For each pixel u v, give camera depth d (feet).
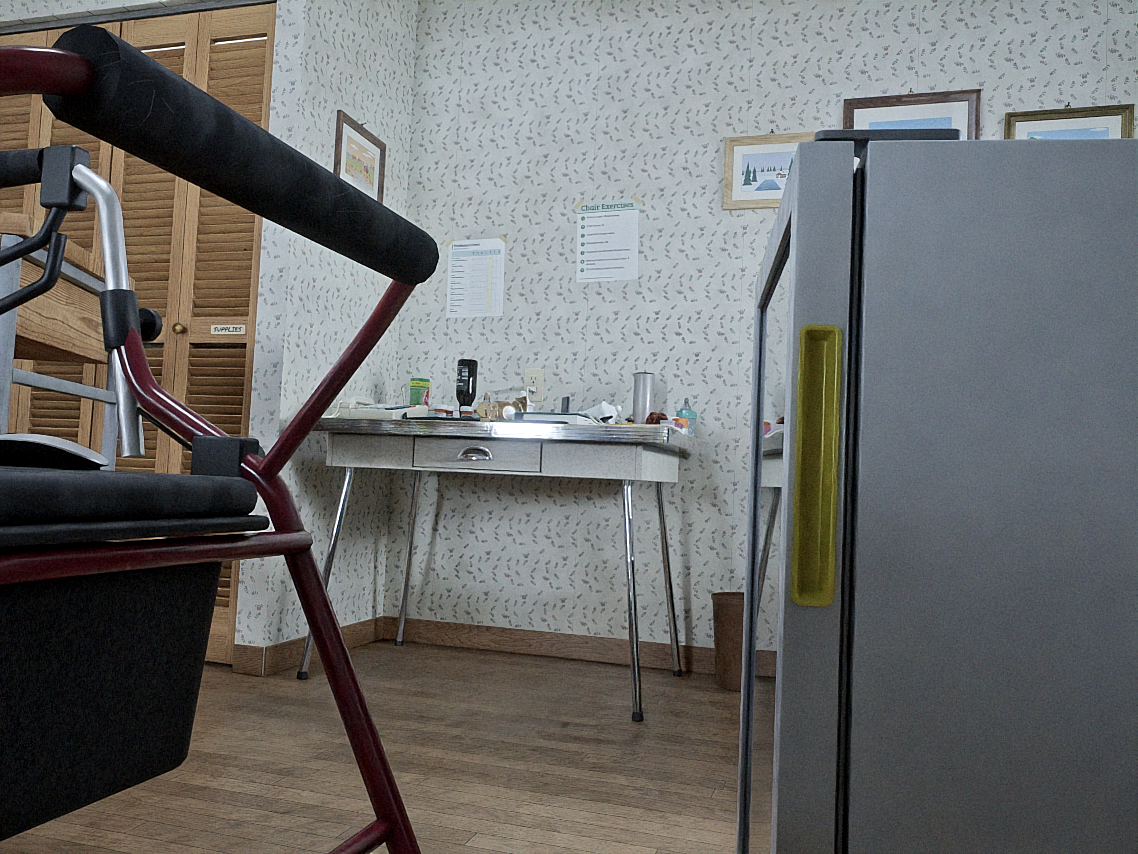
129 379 2.821
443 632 10.447
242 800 5.328
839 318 2.184
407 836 2.477
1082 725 2.055
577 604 10.049
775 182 9.706
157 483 2.048
